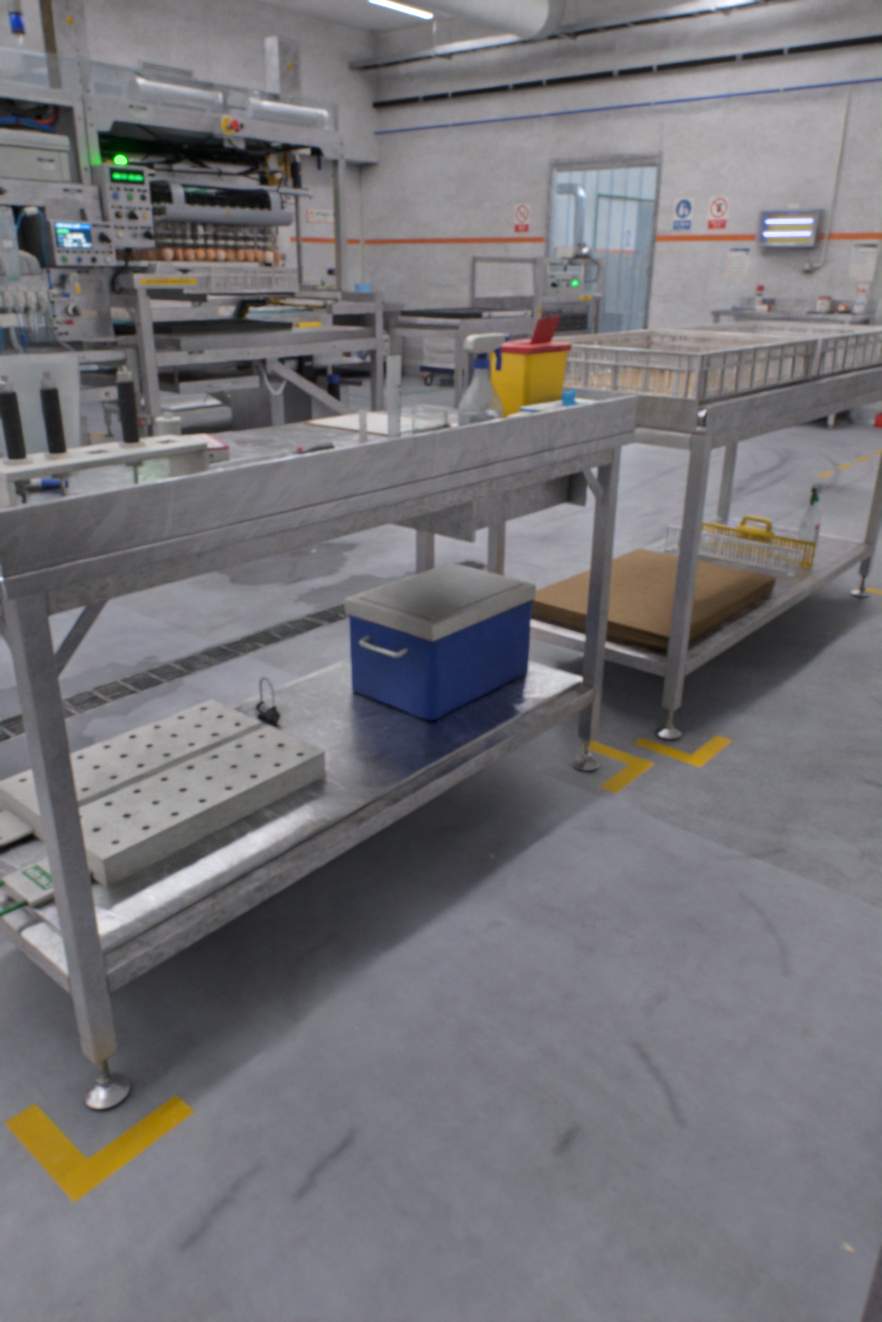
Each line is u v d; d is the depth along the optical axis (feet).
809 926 6.234
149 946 4.815
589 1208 4.348
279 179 15.946
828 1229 4.264
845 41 24.406
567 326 23.428
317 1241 4.189
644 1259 4.127
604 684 9.830
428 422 7.322
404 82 33.780
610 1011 5.503
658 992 5.651
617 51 28.574
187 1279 4.026
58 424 3.962
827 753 8.471
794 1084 5.022
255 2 29.983
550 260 24.440
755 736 8.767
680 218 28.780
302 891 6.530
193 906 5.119
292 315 24.501
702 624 9.199
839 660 10.497
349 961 5.877
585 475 6.981
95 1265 4.079
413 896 6.490
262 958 5.895
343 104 33.593
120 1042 5.248
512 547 14.611
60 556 3.809
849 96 24.974
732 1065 5.138
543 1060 5.158
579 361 8.278
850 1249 4.173
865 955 5.975
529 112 30.998
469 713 7.276
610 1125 4.771
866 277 25.937
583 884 6.635
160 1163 4.544
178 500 4.171
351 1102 4.886
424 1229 4.246
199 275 13.363
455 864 6.842
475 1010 5.500
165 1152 4.601
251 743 6.388
